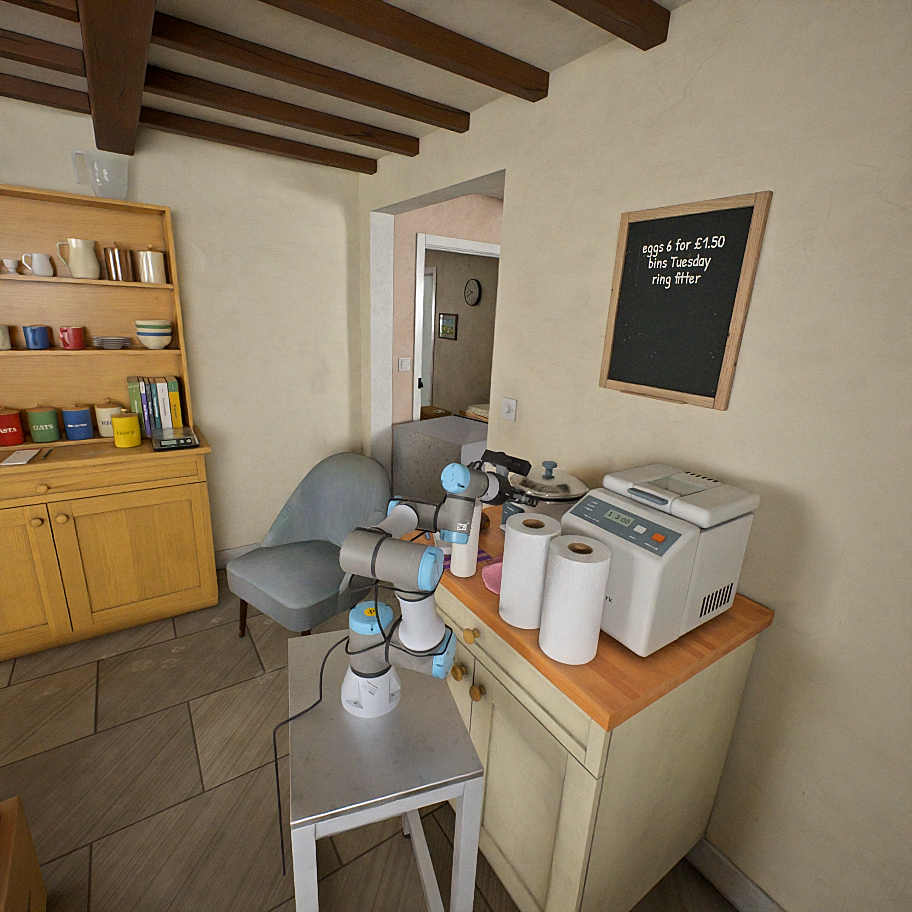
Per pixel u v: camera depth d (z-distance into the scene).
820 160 1.010
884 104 0.918
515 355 1.867
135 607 2.304
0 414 2.039
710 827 1.413
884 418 0.974
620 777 0.978
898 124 0.906
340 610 2.090
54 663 2.129
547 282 1.684
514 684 1.113
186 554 2.377
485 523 1.487
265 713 1.927
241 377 2.724
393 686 1.026
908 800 1.017
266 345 2.753
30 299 2.133
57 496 2.021
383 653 0.951
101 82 1.449
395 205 2.543
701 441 1.295
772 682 1.218
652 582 0.922
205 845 1.452
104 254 2.157
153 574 2.317
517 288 1.813
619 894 1.147
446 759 0.907
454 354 5.384
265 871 1.394
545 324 1.716
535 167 1.666
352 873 1.400
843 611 1.073
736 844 1.352
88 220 2.171
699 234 1.223
